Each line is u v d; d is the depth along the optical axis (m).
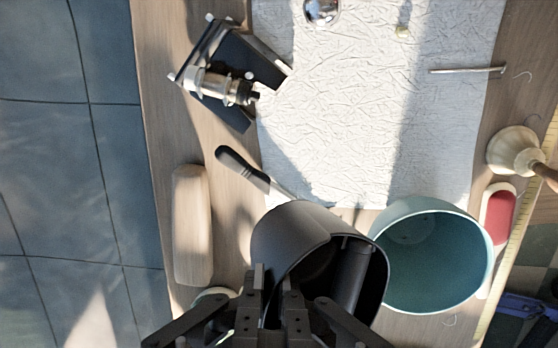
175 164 0.567
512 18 0.440
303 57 0.482
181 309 0.704
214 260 0.644
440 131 0.510
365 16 0.454
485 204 0.538
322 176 0.555
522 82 0.471
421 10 0.445
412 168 0.538
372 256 0.298
